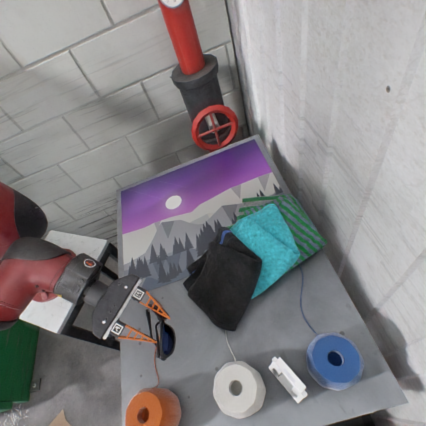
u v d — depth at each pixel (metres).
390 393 0.518
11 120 1.177
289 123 0.807
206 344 0.663
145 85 1.185
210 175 0.965
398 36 0.308
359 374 0.470
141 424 0.520
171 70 1.160
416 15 0.277
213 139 1.228
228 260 0.676
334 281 0.656
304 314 0.636
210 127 1.054
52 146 1.312
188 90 1.048
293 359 0.594
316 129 0.635
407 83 0.326
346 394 0.536
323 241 0.681
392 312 0.576
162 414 0.520
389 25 0.315
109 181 1.558
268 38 0.736
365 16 0.360
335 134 0.553
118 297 0.554
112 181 1.563
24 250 0.512
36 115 1.181
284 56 0.671
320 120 0.576
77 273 0.510
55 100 1.150
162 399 0.539
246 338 0.644
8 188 0.562
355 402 0.526
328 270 0.673
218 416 0.577
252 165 0.933
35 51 1.002
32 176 1.419
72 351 1.725
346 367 0.476
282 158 0.985
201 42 1.101
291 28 0.582
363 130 0.436
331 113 0.519
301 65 0.577
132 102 1.231
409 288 0.481
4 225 0.560
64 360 1.707
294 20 0.536
